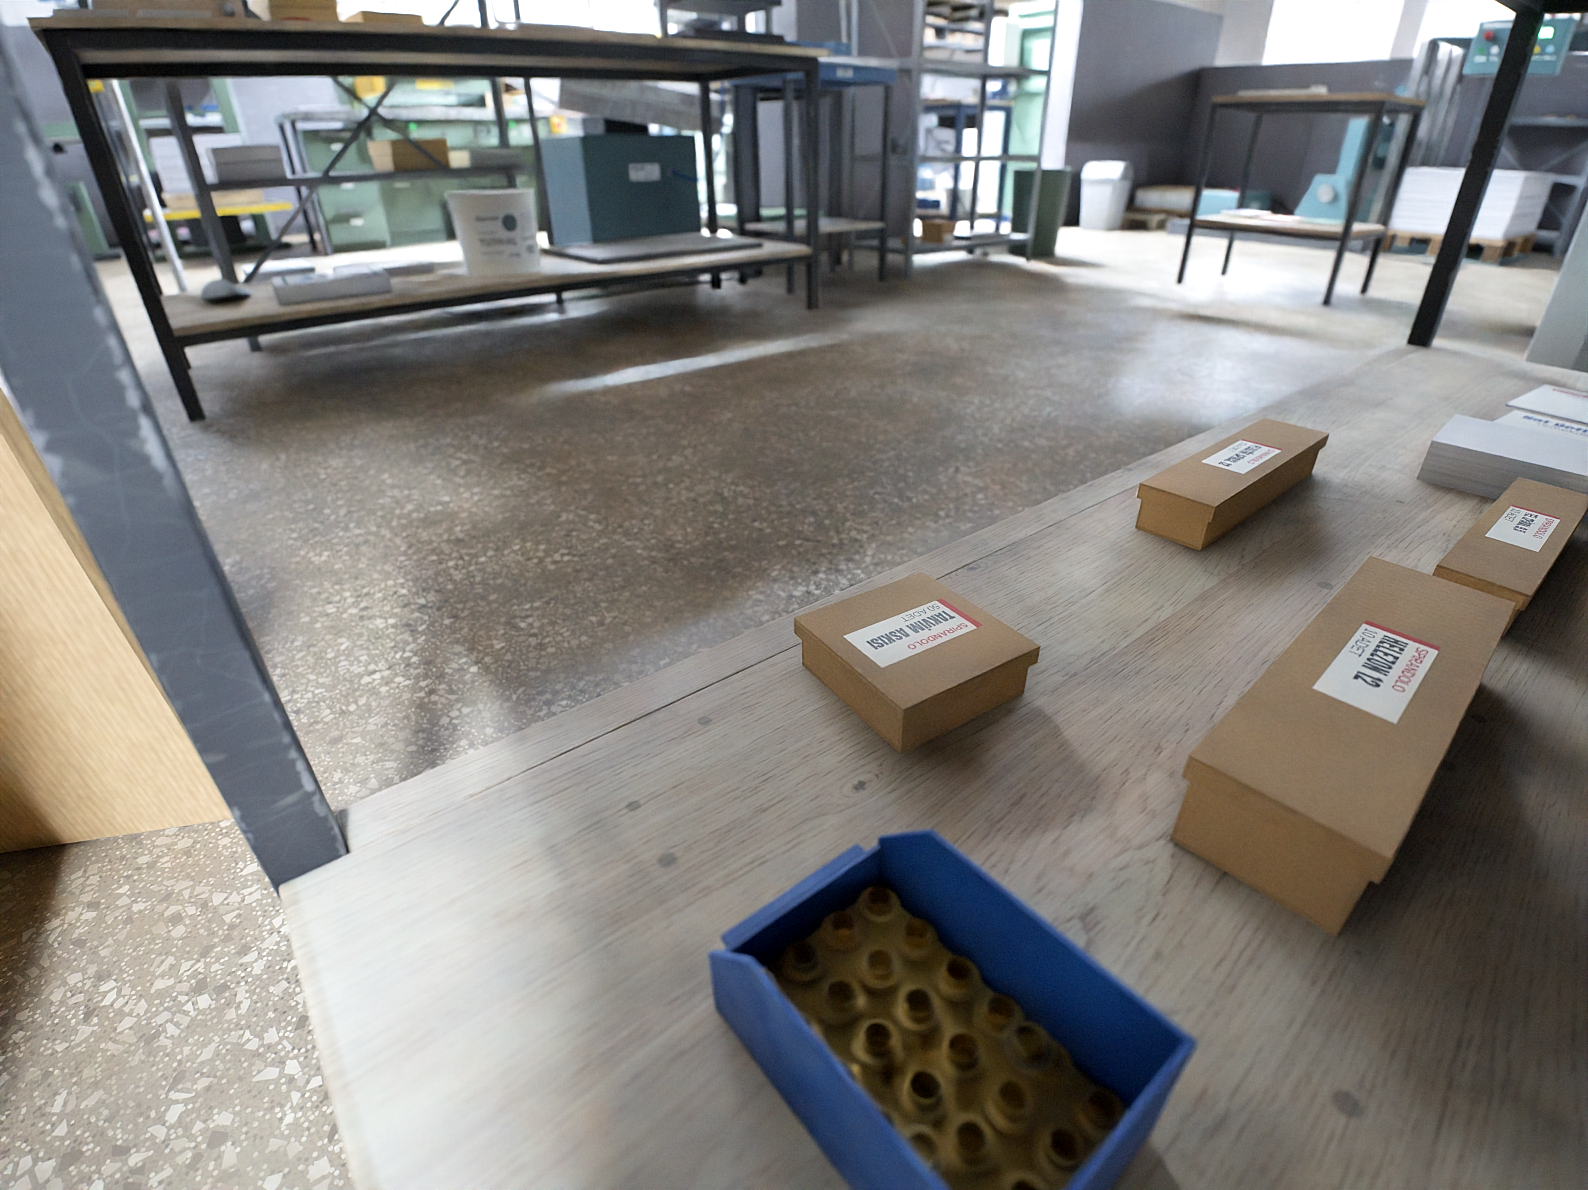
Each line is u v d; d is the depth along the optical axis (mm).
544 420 1878
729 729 520
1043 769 483
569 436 1771
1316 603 650
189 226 5404
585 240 3489
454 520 1380
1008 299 3264
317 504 1453
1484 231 4399
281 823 398
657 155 3462
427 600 1135
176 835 741
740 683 564
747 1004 308
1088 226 5911
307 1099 529
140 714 665
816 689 557
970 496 1445
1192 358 2363
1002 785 471
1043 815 449
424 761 835
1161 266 4174
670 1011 349
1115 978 282
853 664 511
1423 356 1425
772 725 523
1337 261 3077
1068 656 588
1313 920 380
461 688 949
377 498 1473
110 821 722
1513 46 1241
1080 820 445
